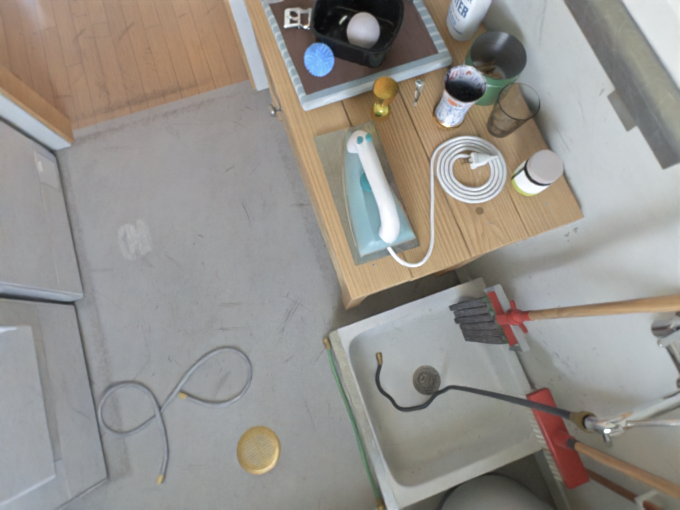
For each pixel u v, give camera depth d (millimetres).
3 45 1849
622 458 969
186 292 1589
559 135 811
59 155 1721
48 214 1506
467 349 1486
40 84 1803
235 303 1583
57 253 1479
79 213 1660
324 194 790
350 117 833
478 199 794
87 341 1536
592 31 364
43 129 1584
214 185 1702
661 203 640
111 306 1570
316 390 1510
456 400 1443
